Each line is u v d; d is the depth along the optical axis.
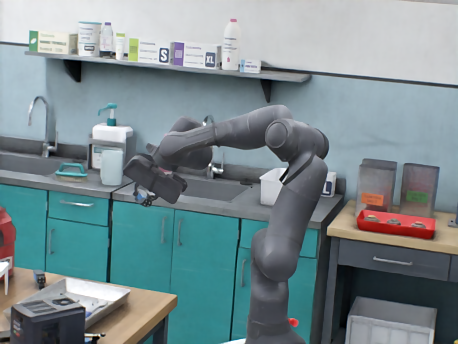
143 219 4.215
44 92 4.936
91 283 2.880
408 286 4.534
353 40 4.385
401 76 4.350
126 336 2.579
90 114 4.878
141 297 2.906
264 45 4.522
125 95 4.796
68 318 2.290
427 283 4.502
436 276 3.855
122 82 4.787
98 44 4.605
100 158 4.615
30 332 2.235
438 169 4.199
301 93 4.510
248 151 4.651
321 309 4.296
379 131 4.430
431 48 4.283
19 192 4.386
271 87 4.550
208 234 4.131
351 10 4.361
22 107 4.994
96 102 4.854
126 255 4.277
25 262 4.451
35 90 4.950
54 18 4.836
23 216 4.405
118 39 4.520
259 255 2.423
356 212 4.169
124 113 4.818
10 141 5.040
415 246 3.855
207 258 4.155
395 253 3.890
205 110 4.678
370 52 4.372
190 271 4.193
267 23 4.496
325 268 4.251
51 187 4.322
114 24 4.740
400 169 4.434
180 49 4.421
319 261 4.054
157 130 4.779
